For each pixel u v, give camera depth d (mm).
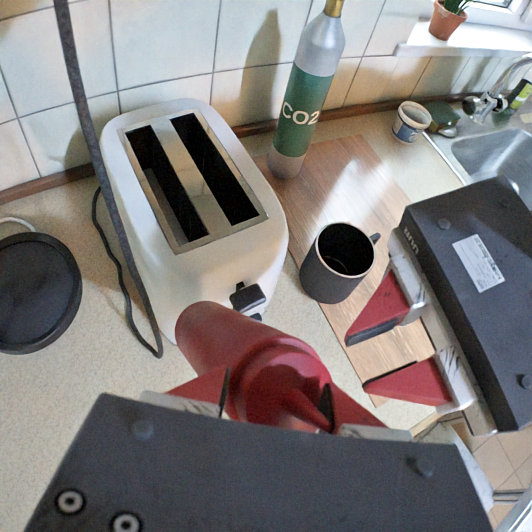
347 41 626
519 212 187
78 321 490
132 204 374
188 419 111
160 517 78
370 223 665
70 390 445
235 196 434
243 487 92
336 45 448
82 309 499
